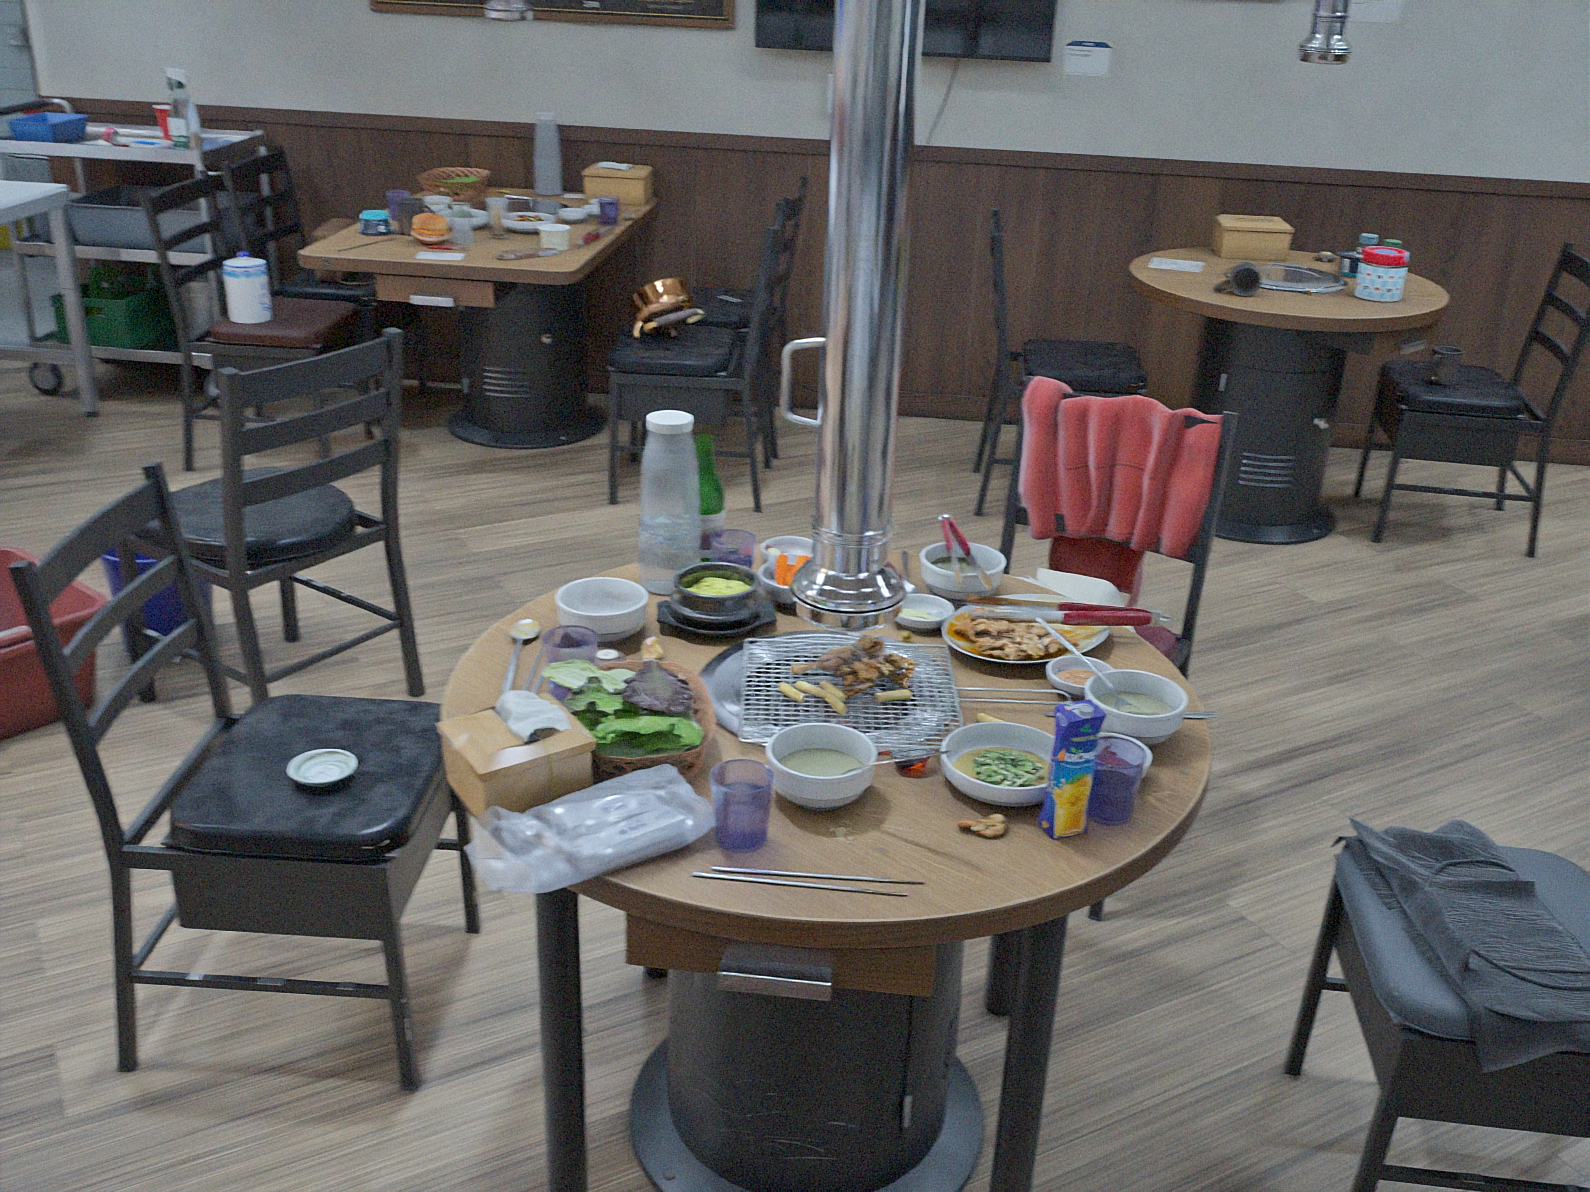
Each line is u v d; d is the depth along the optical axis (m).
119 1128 2.226
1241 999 2.589
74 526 4.262
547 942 1.831
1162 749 1.896
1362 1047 2.490
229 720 2.517
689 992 2.064
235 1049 2.385
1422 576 4.306
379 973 2.564
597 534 4.355
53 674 2.041
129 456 4.790
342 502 3.268
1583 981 1.935
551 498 4.599
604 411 5.390
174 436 4.976
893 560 2.410
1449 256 5.029
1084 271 5.190
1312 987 2.351
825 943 1.562
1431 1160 2.268
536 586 4.013
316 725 2.403
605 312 5.452
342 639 3.689
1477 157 4.890
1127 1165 2.235
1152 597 4.101
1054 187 5.087
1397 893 2.069
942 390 5.423
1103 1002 2.568
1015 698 2.004
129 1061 2.322
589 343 5.507
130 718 3.306
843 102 1.654
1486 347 5.136
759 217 5.245
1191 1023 2.528
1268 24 4.801
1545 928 2.030
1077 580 2.719
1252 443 4.423
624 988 2.553
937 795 1.778
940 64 4.967
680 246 5.320
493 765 1.649
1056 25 4.876
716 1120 2.102
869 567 1.876
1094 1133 2.291
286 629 3.652
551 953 1.836
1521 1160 2.275
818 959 1.617
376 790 2.235
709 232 5.288
